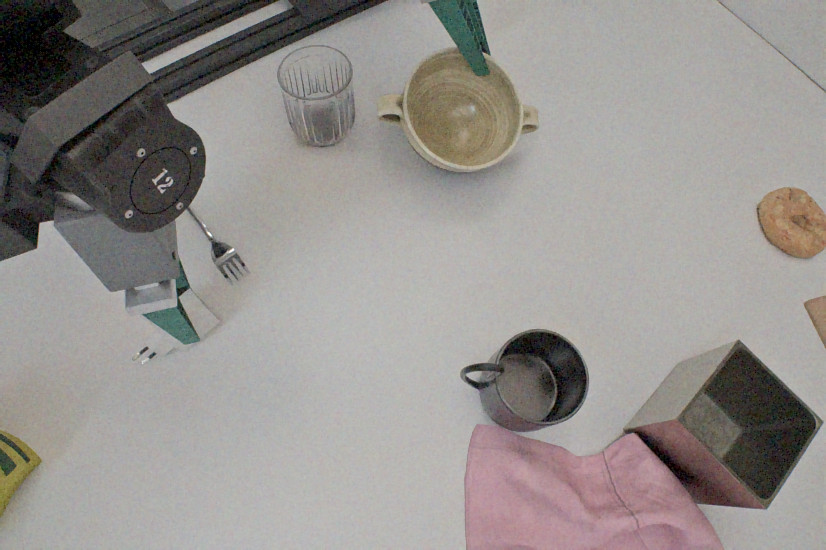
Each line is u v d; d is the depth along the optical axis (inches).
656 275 21.45
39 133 6.96
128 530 16.37
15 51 8.45
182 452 17.50
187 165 9.40
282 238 20.97
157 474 17.14
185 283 17.75
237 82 24.02
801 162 24.58
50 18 8.17
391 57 25.22
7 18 7.11
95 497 16.68
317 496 17.28
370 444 18.08
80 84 7.09
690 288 21.32
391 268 20.77
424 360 19.40
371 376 19.04
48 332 18.77
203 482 17.17
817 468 18.63
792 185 23.94
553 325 20.27
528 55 25.92
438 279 20.72
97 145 7.40
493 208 22.16
